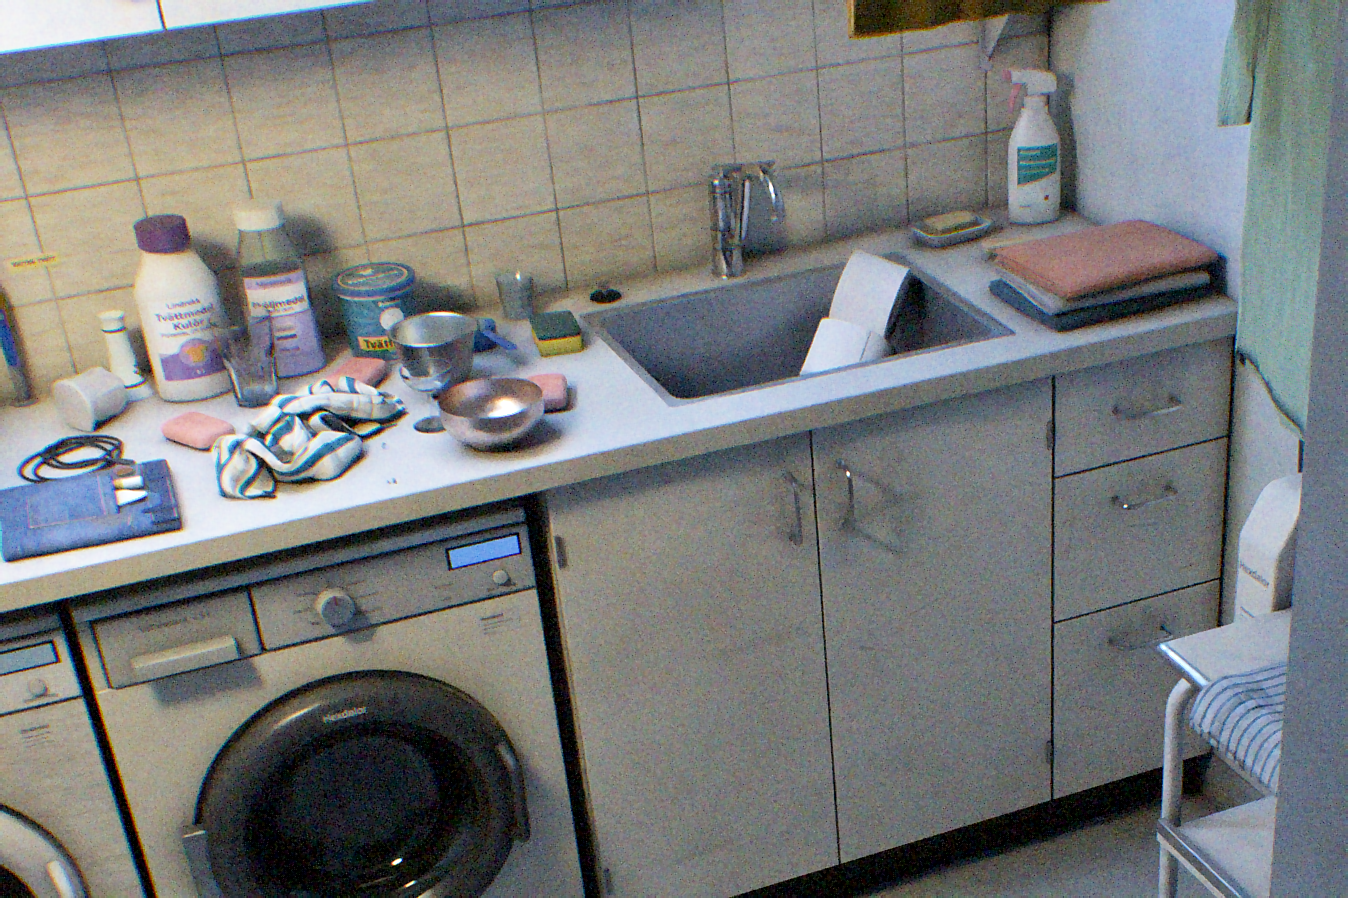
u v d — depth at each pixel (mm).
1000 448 3069
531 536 2947
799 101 3290
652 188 3259
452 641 2861
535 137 3140
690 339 3268
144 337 3042
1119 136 3306
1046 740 3401
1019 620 3249
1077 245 3135
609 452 2769
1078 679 3363
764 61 3233
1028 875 3475
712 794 3164
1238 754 2361
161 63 2866
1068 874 3473
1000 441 3062
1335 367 1166
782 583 3024
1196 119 3092
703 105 3227
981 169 3489
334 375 2952
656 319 3227
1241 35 2405
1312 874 1343
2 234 2890
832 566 3047
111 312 2943
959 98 3406
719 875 3250
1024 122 3366
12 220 2886
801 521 2985
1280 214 2444
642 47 3140
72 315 2984
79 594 2558
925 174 3449
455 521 2774
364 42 2966
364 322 3006
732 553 2962
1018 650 3279
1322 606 1245
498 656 2903
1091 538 3228
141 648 2669
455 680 2893
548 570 2906
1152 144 3223
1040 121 3366
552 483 2756
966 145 3454
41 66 2805
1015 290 3134
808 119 3312
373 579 2759
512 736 2979
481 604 2851
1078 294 3014
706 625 3005
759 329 3311
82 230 2932
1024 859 3514
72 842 2769
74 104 2846
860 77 3314
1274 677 2432
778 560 3001
